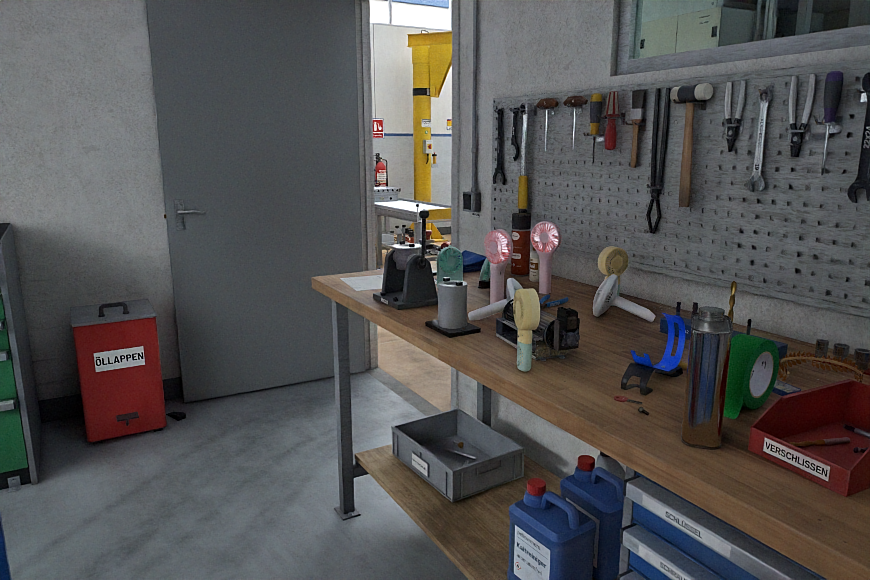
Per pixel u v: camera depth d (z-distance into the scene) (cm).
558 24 210.3
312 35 334.9
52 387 317.2
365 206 372.2
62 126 298.6
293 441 298.0
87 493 254.0
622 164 190.8
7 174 291.5
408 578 204.1
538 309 124.8
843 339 142.8
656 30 364.0
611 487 172.9
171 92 308.8
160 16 300.5
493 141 245.8
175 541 223.2
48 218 302.8
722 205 163.3
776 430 98.9
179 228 321.9
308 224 353.5
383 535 226.5
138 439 300.3
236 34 317.5
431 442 245.9
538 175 224.9
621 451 100.7
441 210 611.1
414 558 213.9
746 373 107.3
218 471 270.9
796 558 77.1
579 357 139.0
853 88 133.6
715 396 95.1
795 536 76.9
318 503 246.7
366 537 225.3
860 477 84.6
